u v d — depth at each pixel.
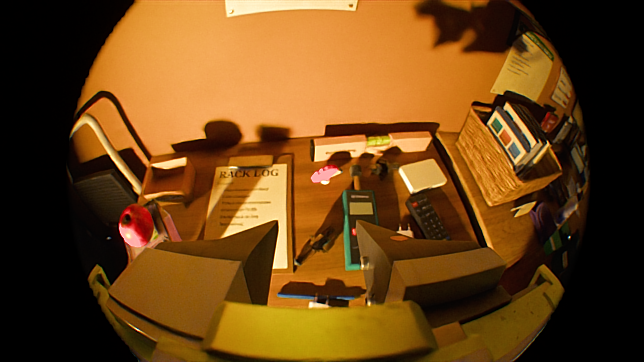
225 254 0.063
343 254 0.380
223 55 0.322
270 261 0.095
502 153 0.382
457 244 0.069
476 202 0.460
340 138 0.467
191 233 0.372
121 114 0.335
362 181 0.470
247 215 0.401
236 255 0.063
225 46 0.309
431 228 0.396
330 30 0.324
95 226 0.721
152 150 0.455
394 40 0.351
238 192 0.427
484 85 0.453
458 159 0.534
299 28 0.312
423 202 0.428
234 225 0.387
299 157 0.494
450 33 0.334
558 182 0.523
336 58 0.373
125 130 0.374
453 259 0.057
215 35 0.286
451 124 0.571
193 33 0.268
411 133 0.497
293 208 0.423
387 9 0.296
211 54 0.313
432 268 0.054
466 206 0.495
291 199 0.434
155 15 0.203
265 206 0.415
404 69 0.409
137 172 0.502
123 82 0.278
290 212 0.414
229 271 0.052
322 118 0.495
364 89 0.443
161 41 0.254
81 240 0.550
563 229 1.147
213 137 0.476
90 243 0.669
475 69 0.411
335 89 0.433
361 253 0.104
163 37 0.249
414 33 0.338
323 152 0.470
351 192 0.421
